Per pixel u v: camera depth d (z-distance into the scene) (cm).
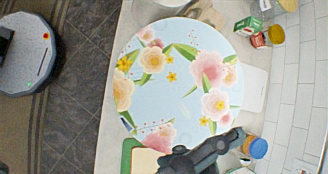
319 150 48.2
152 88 43.6
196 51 46.2
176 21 45.0
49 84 130.9
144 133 43.1
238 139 18.5
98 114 146.9
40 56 112.9
